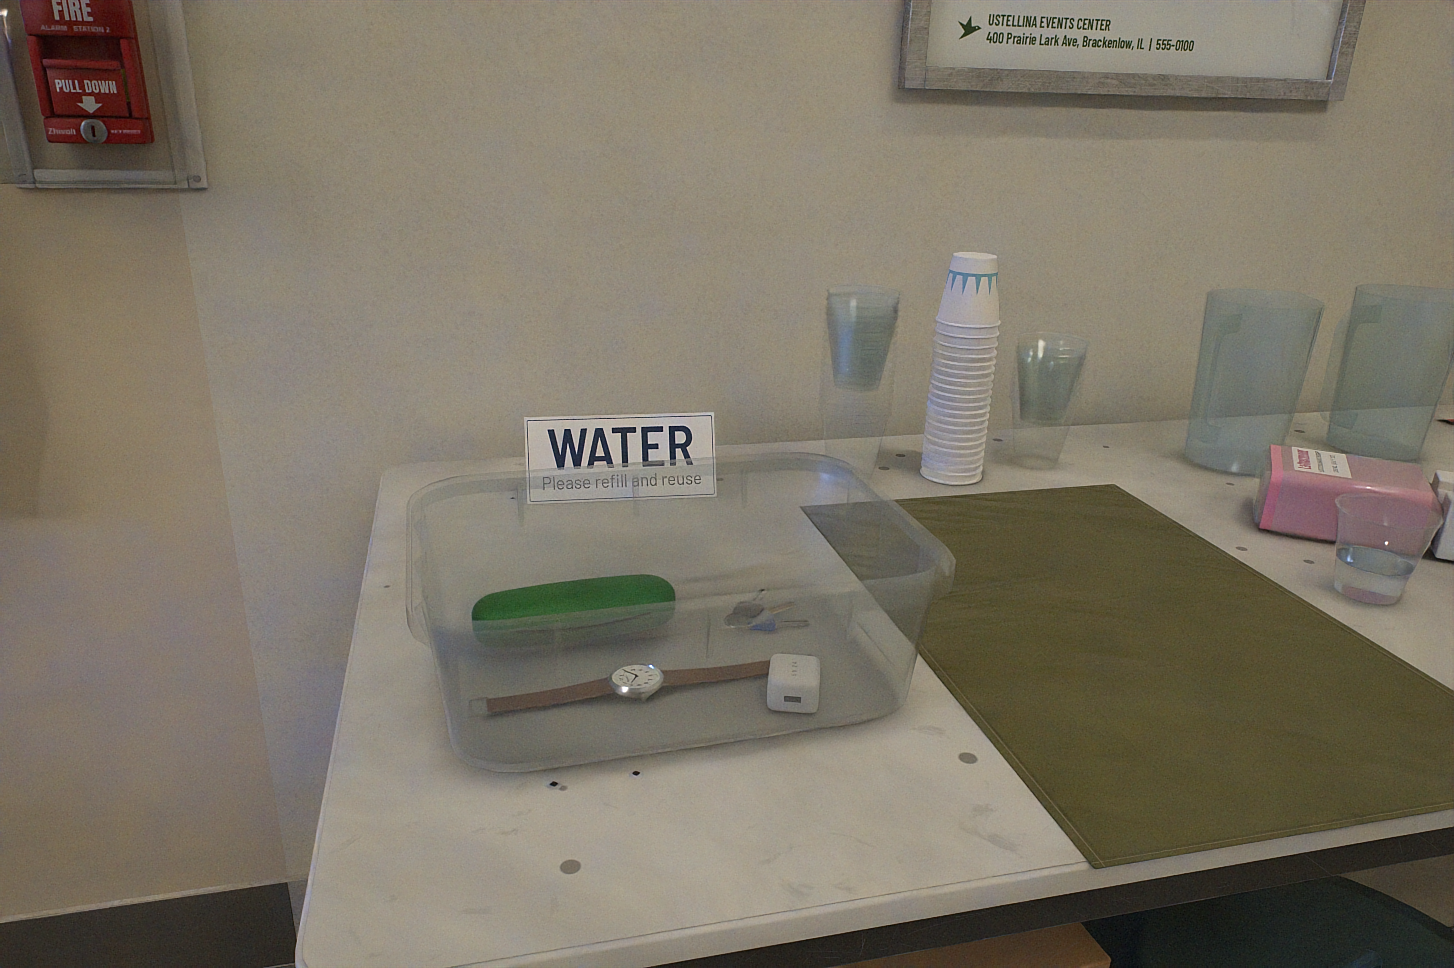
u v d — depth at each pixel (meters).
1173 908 1.457
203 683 1.259
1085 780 0.660
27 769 1.244
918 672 0.780
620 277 1.205
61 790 1.264
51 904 1.315
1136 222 1.341
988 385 1.129
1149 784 0.658
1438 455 1.299
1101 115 1.277
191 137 1.041
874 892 0.564
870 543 0.999
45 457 1.124
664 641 0.814
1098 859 0.592
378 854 0.582
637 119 1.147
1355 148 1.380
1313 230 1.410
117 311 1.090
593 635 0.786
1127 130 1.292
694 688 0.752
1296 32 1.288
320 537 1.230
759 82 1.165
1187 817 0.629
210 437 1.158
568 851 0.589
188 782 1.301
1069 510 1.092
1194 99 1.299
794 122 1.190
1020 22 1.200
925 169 1.247
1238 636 0.844
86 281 1.073
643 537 1.001
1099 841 0.607
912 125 1.224
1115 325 1.388
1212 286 1.403
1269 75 1.300
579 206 1.165
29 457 1.120
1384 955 1.379
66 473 1.135
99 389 1.113
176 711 1.264
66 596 1.183
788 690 0.708
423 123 1.097
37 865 1.292
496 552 0.960
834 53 1.173
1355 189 1.403
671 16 1.118
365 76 1.068
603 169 1.157
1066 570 0.953
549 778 0.650
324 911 0.541
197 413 1.146
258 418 1.164
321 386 1.168
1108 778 0.663
